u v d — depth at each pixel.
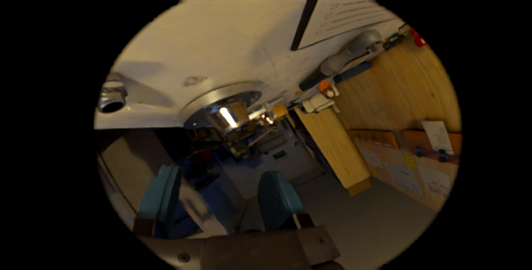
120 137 1.536
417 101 0.521
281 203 0.099
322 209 2.556
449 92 0.372
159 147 1.520
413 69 0.457
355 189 1.504
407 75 0.496
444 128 0.441
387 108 0.709
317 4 0.119
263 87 0.322
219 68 0.166
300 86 0.441
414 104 0.543
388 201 1.979
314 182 3.699
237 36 0.126
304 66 0.309
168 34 0.088
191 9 0.077
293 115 2.622
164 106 0.186
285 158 4.533
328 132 1.390
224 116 0.254
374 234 1.593
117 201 1.495
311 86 0.414
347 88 0.940
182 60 0.122
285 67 0.264
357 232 1.749
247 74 0.219
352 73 0.570
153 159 1.540
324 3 0.120
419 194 0.815
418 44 0.275
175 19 0.078
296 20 0.139
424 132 0.545
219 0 0.080
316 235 0.075
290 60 0.242
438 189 0.626
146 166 1.555
